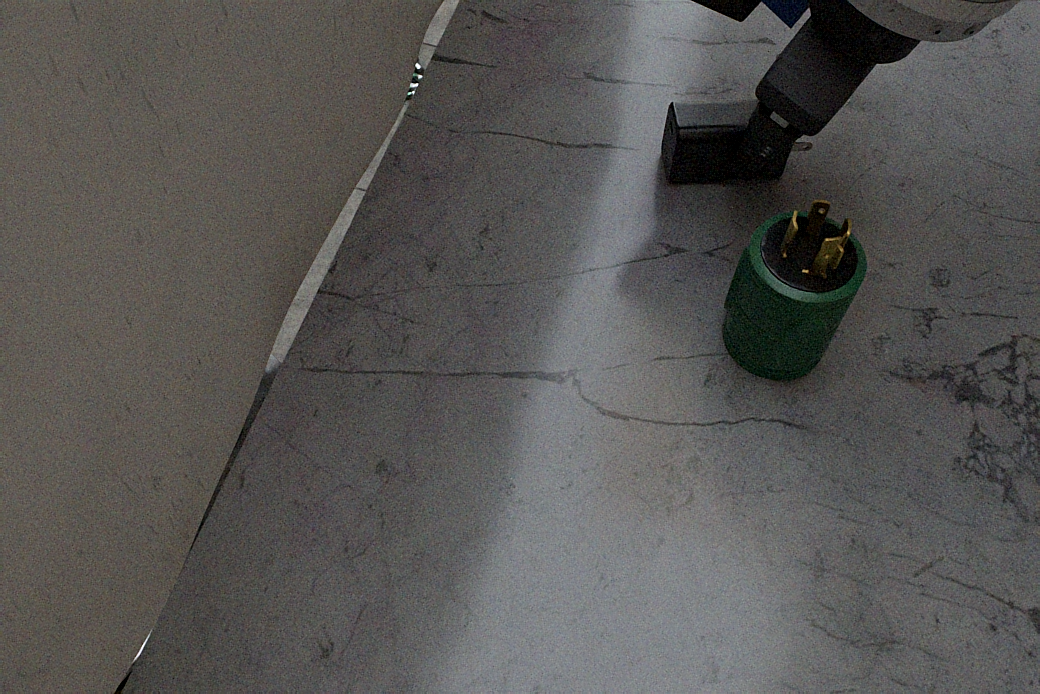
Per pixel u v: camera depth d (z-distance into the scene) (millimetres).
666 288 526
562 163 578
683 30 647
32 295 291
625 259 537
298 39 448
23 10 261
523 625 422
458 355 501
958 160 581
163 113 346
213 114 387
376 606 426
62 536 336
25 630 332
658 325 512
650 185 568
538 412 482
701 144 538
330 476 461
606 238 545
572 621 423
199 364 413
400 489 458
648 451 470
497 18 654
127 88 319
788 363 472
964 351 503
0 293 277
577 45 638
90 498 347
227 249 423
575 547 442
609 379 493
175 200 366
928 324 513
